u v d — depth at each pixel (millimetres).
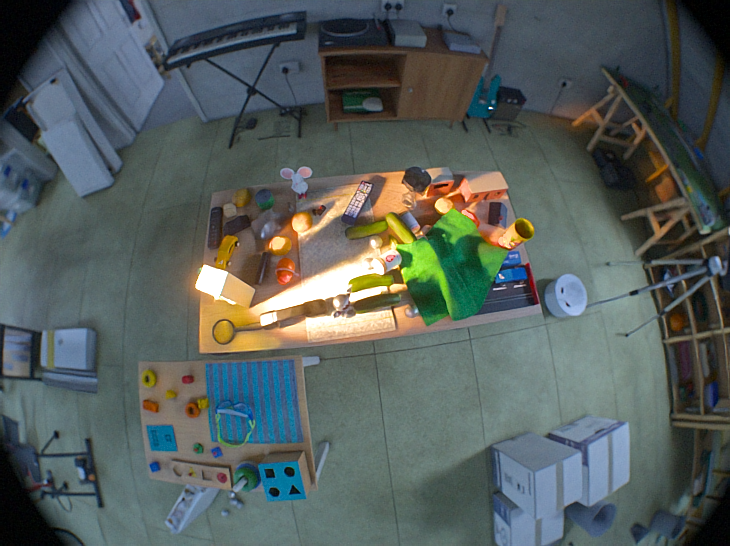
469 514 1213
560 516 1013
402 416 1389
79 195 1611
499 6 1244
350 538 1140
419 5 1295
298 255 855
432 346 1518
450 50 1358
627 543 1038
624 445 1022
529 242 1775
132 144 1879
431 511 1217
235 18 1182
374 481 1265
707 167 1526
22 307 1296
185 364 935
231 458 840
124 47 1376
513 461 1087
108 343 1350
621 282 1744
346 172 1844
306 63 1669
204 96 1714
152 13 903
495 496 1220
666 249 1909
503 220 934
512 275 837
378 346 1501
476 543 1144
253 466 815
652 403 1441
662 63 1308
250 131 1935
